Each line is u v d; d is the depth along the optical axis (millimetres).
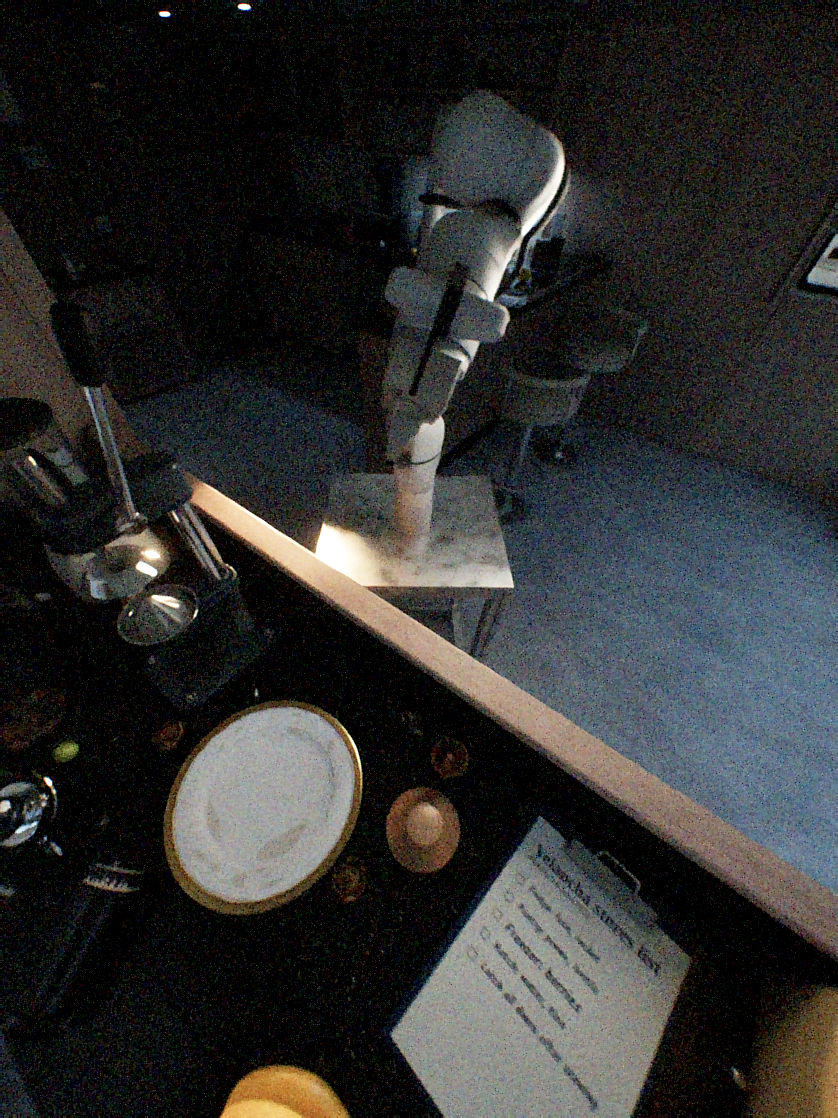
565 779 559
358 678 708
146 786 588
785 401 2323
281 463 2568
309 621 783
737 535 2250
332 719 641
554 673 1661
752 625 1850
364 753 627
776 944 484
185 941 481
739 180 1926
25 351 845
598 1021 446
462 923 496
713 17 1699
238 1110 373
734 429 2555
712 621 1858
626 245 2320
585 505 2383
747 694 1626
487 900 511
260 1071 405
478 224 317
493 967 471
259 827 553
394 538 997
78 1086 409
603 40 1912
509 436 2863
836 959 406
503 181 327
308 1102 386
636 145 2056
